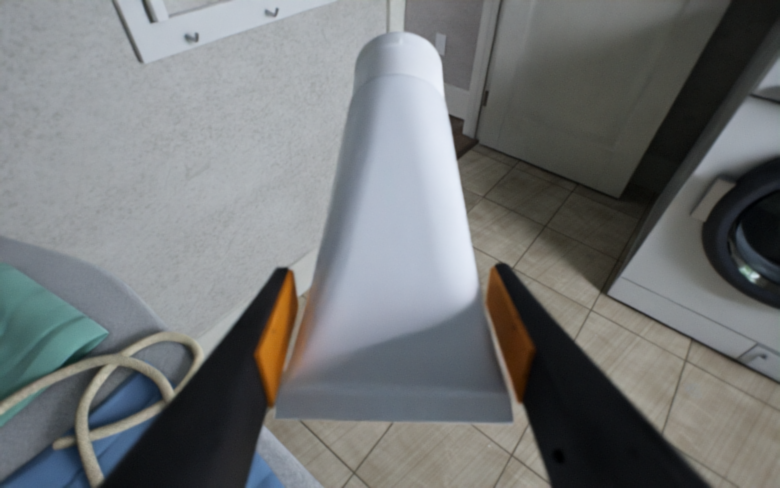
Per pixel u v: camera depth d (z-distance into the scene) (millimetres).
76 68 687
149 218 925
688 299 1343
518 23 1785
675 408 1264
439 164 110
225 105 941
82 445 335
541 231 1821
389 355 92
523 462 1155
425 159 109
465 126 2350
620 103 1709
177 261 1044
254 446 77
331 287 98
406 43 131
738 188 1033
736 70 1569
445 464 1151
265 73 985
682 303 1365
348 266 99
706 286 1277
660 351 1402
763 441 1197
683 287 1329
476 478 1127
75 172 760
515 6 1753
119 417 367
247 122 1012
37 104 668
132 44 735
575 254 1720
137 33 715
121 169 824
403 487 1111
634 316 1502
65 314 429
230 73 913
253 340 81
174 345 421
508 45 1870
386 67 125
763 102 936
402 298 96
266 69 982
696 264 1257
